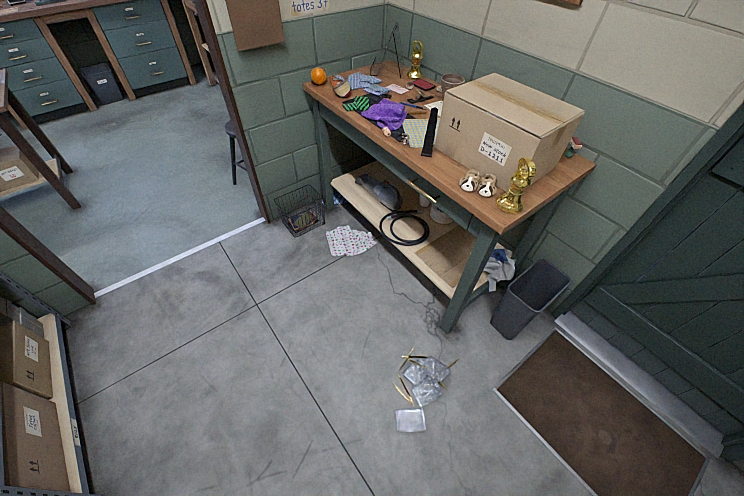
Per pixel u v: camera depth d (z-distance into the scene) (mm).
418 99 1532
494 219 1024
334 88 1506
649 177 1123
